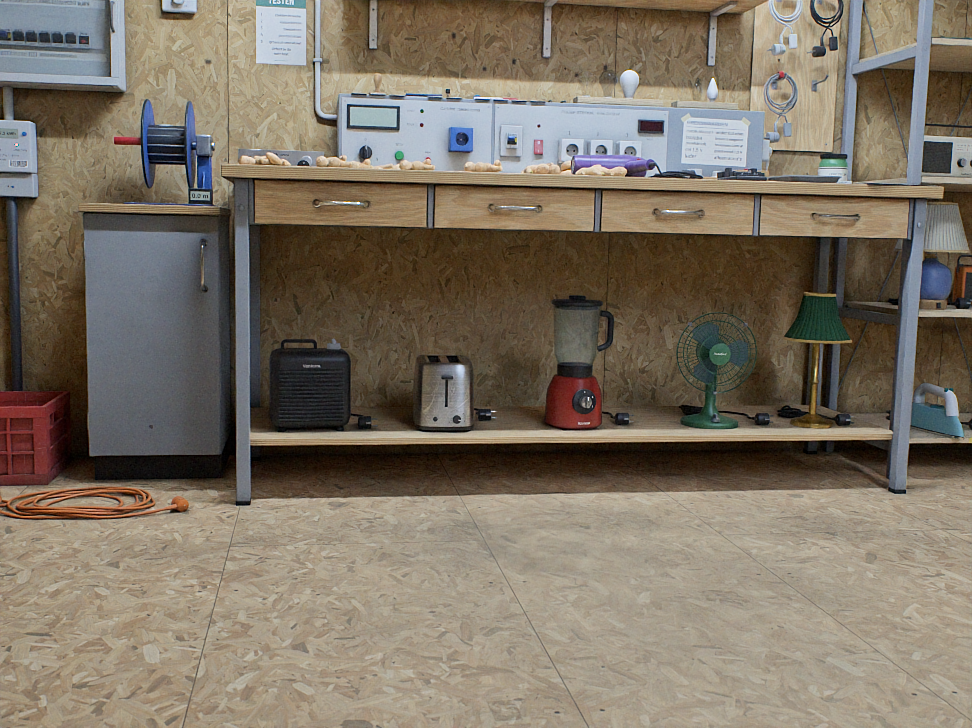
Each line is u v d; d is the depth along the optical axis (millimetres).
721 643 1915
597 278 3515
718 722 1602
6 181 3141
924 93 3128
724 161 3321
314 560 2343
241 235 2706
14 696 1636
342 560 2348
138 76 3211
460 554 2411
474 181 2753
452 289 3444
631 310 3547
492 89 3383
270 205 2714
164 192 3265
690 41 3464
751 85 3503
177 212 2905
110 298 2925
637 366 3575
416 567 2310
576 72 3418
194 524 2606
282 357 2884
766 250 3596
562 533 2600
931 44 3123
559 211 2834
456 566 2324
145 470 3057
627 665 1807
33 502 2736
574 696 1681
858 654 1878
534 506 2853
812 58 3524
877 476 3314
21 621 1945
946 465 3502
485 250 3445
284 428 2926
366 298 3404
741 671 1793
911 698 1701
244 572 2251
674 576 2289
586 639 1920
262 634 1909
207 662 1780
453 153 3184
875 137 3606
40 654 1798
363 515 2724
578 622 2003
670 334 3580
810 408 3213
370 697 1661
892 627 2014
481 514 2759
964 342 3755
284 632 1921
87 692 1656
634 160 3006
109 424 2967
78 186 3224
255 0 3236
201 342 2978
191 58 3228
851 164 3563
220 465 3089
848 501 2986
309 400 2909
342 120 3121
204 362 2986
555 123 3221
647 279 3543
